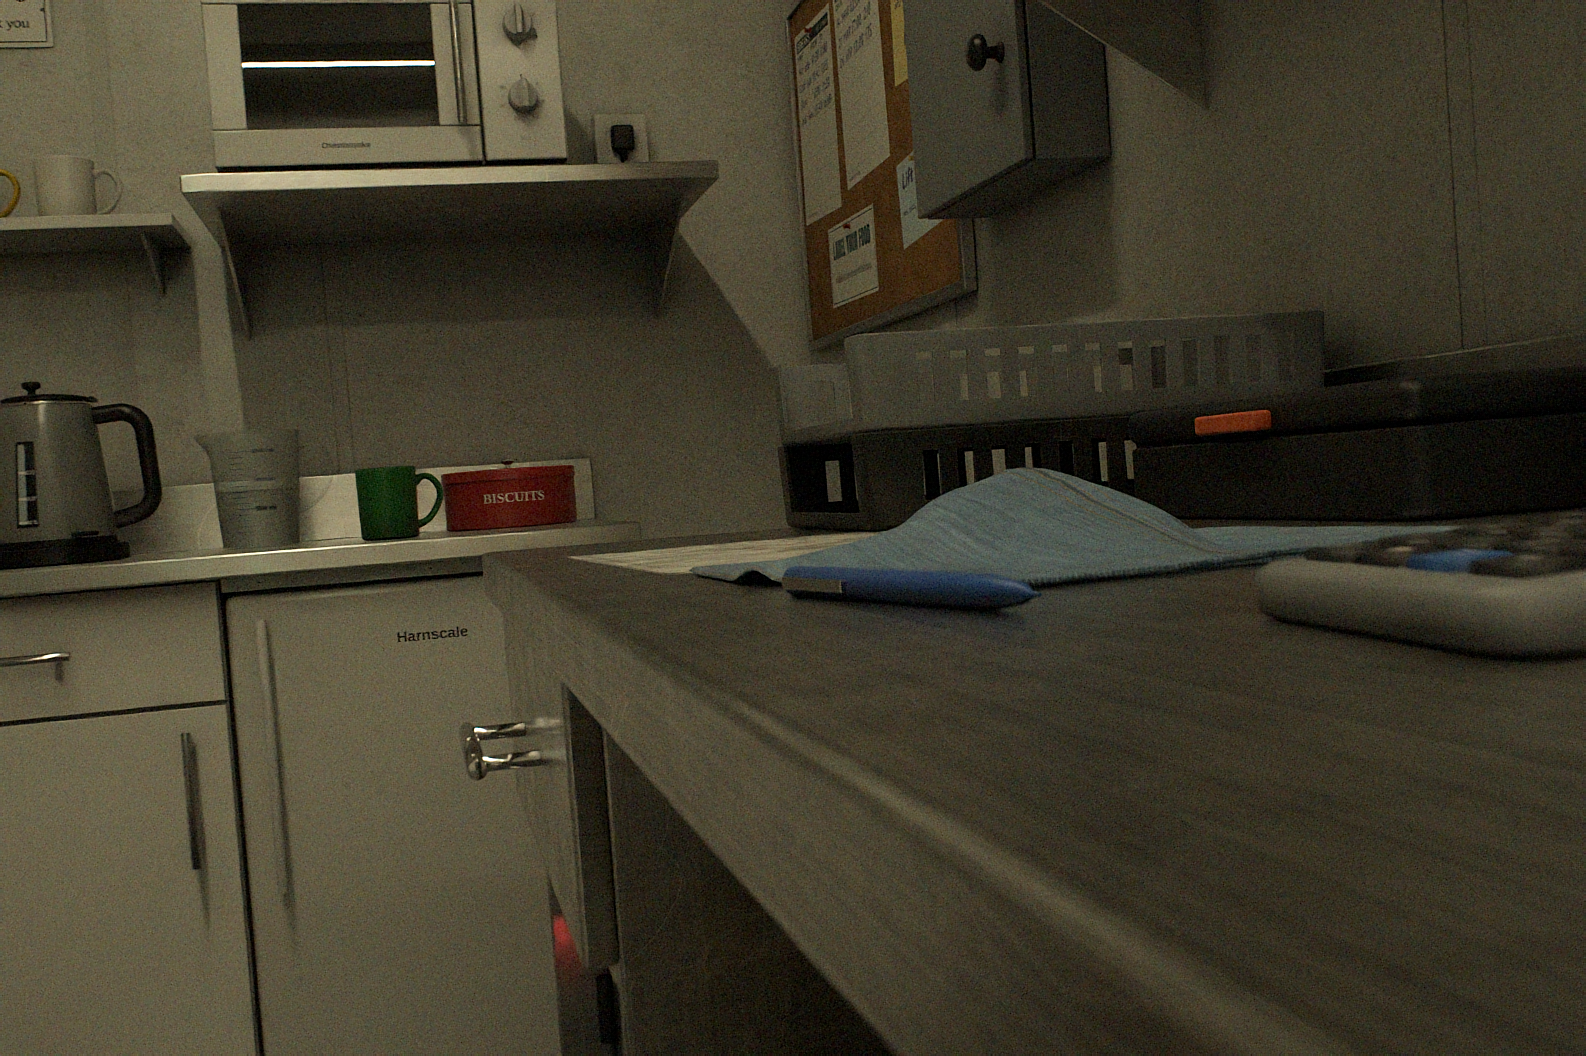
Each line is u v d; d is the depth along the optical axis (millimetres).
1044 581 485
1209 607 387
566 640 580
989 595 414
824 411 2585
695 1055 780
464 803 2046
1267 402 799
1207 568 514
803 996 792
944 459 1046
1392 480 701
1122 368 1509
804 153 2528
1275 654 291
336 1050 2013
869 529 1049
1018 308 1748
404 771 2027
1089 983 132
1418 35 1043
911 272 2059
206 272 2420
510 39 2140
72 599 1935
